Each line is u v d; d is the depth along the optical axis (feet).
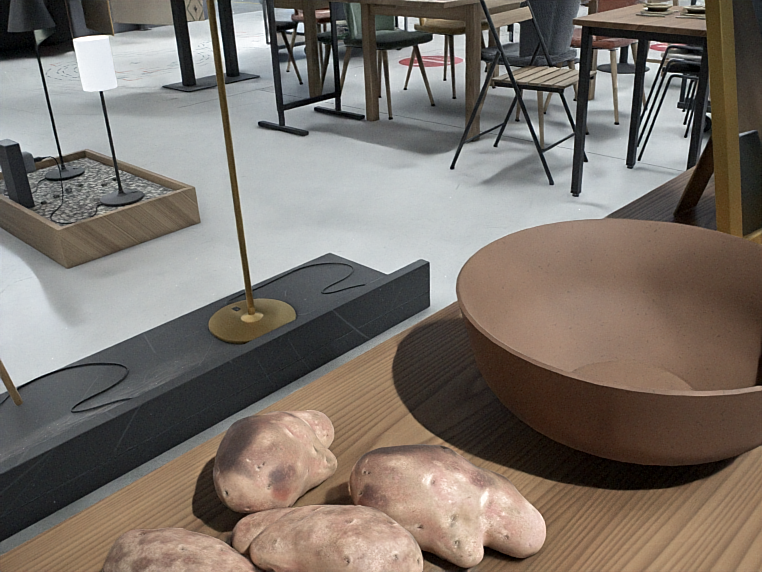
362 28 14.394
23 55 26.191
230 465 1.413
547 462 1.665
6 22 27.211
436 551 1.385
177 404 5.848
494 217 10.121
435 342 2.153
